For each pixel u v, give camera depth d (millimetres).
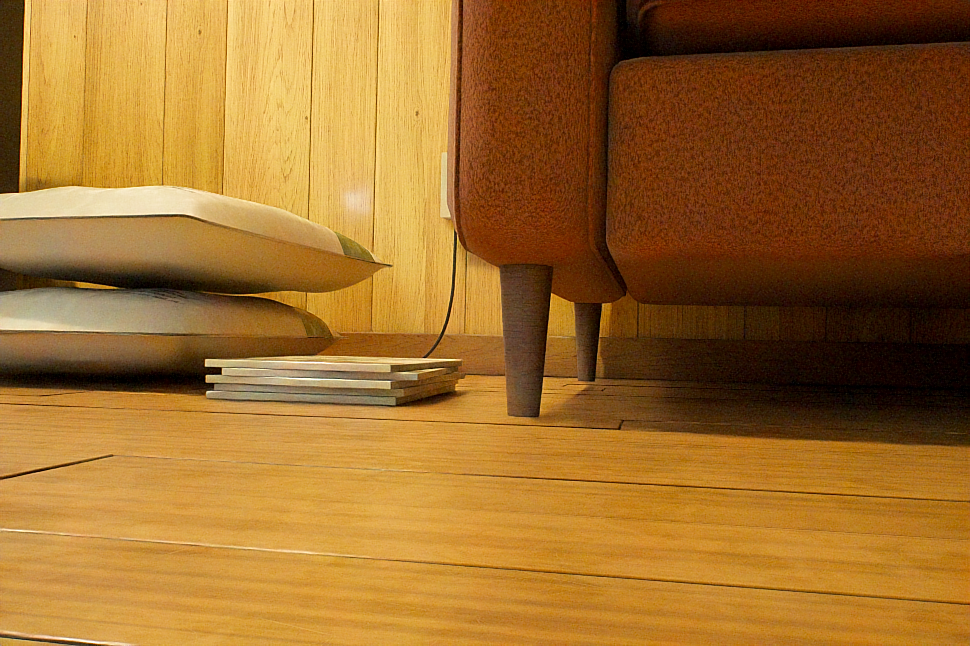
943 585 238
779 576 244
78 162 1771
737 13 653
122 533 279
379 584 228
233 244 1034
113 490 355
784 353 1468
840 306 1337
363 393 836
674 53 730
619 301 1539
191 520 301
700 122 659
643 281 911
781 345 1469
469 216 685
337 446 513
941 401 1087
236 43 1703
